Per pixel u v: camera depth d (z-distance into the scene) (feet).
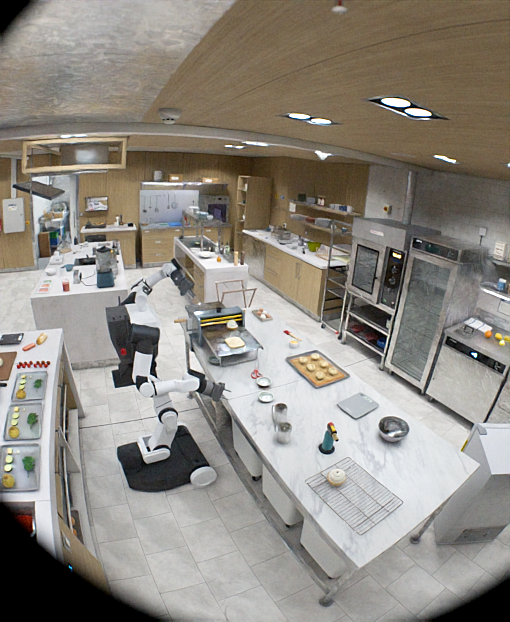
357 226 12.454
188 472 6.132
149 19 1.538
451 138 4.828
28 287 15.339
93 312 9.501
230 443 7.912
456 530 4.533
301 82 3.115
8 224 15.887
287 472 4.194
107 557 3.705
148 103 4.211
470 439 5.373
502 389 7.812
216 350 6.722
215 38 1.978
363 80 2.783
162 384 4.918
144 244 20.986
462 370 8.942
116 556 3.813
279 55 2.341
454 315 9.836
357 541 3.014
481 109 2.807
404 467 4.324
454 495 5.046
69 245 14.541
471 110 2.954
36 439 3.416
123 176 20.418
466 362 8.822
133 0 1.245
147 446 6.421
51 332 6.517
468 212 10.766
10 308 12.436
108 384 9.285
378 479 4.100
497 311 9.968
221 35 1.925
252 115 5.312
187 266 17.109
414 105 3.520
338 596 3.755
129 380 5.324
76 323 9.218
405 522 3.267
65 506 3.606
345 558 2.839
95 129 5.537
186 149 19.401
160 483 5.724
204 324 7.530
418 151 7.364
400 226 11.438
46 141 7.130
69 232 27.414
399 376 11.886
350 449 4.750
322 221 17.103
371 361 12.914
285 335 8.566
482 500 4.198
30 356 5.363
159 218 22.877
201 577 3.918
